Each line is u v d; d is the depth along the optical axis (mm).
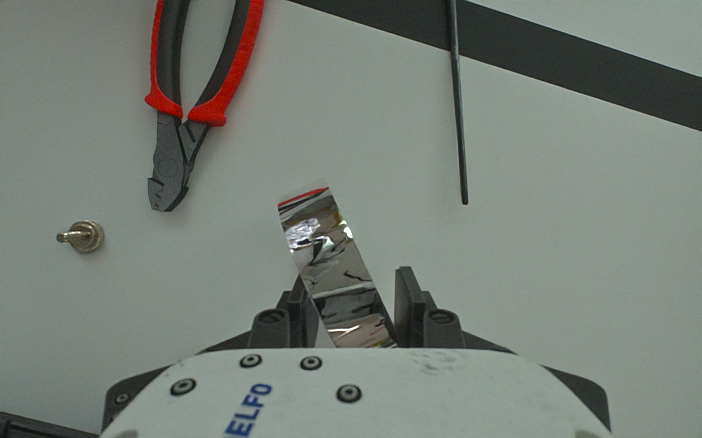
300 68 227
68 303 225
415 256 236
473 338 115
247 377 75
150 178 213
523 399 69
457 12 231
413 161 233
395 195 234
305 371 77
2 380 225
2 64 218
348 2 227
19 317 224
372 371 77
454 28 224
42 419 227
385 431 59
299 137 229
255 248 230
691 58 241
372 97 230
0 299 223
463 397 68
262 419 62
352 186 232
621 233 243
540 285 241
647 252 244
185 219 227
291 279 232
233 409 65
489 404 66
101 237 221
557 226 240
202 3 223
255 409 64
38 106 220
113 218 225
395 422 61
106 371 228
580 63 237
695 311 248
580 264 242
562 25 235
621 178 241
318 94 228
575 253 242
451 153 235
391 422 61
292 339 118
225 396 69
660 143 242
